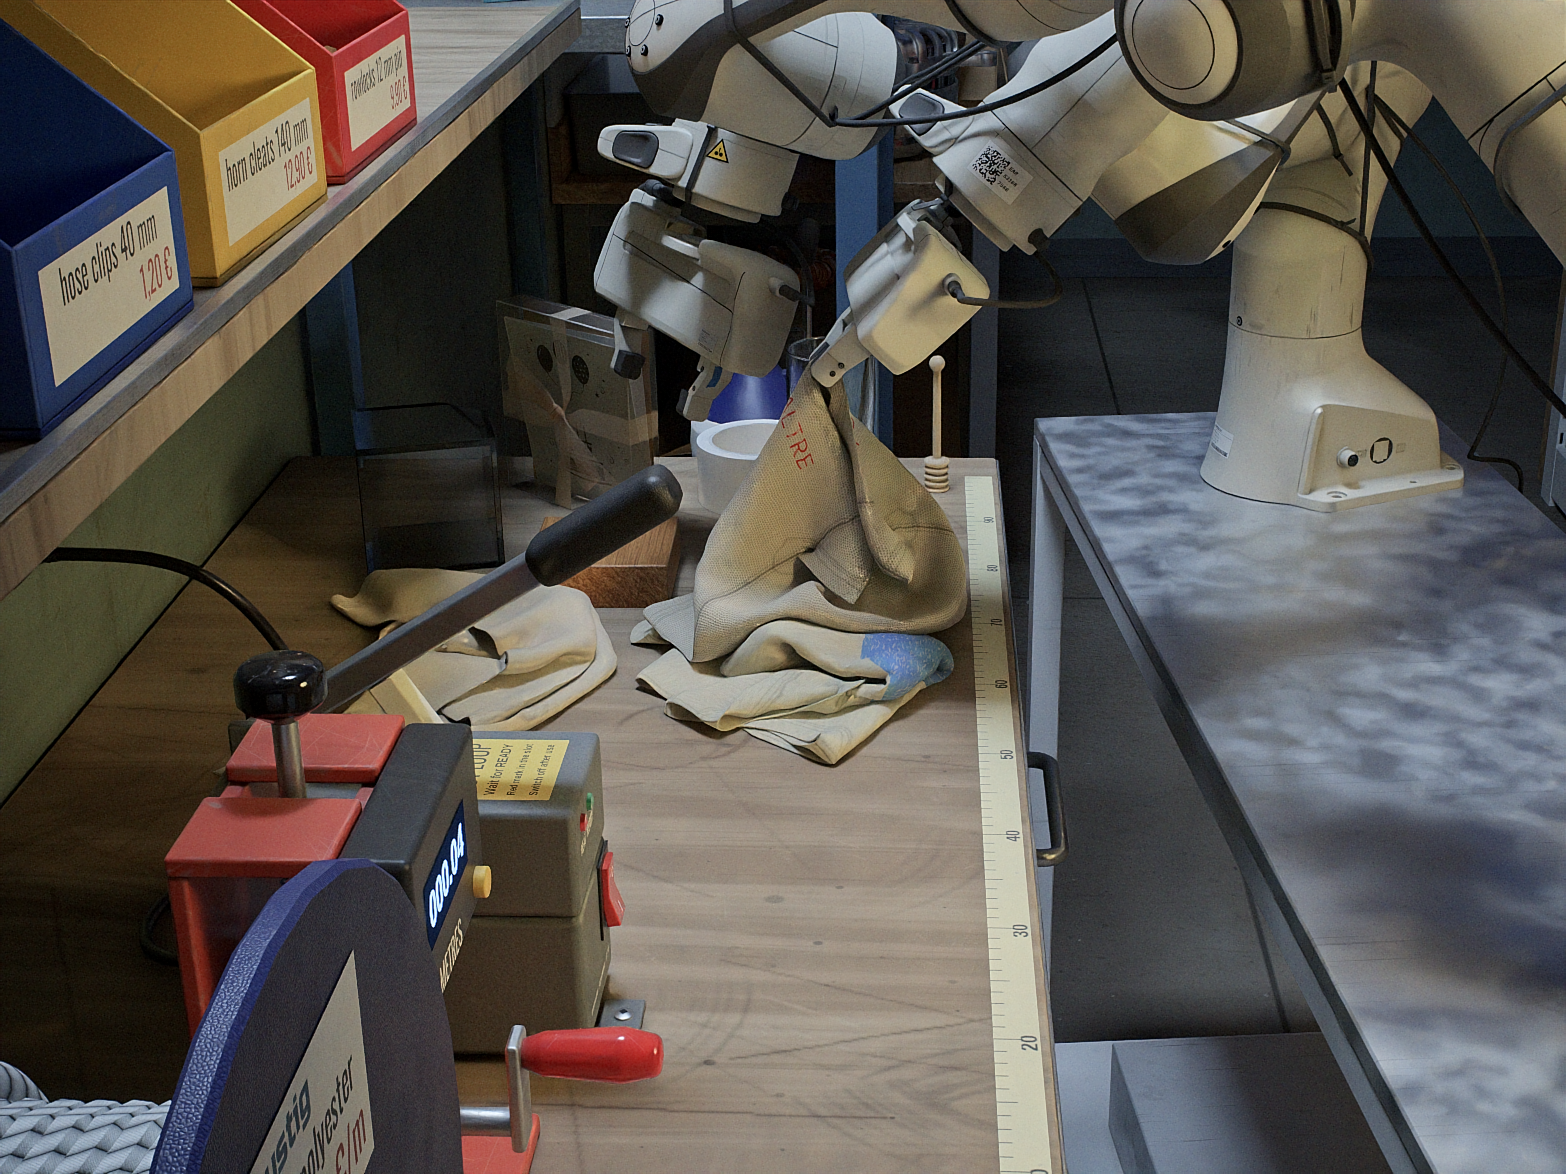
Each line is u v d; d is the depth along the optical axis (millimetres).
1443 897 1229
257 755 835
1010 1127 956
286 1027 486
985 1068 998
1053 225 1322
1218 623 1596
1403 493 1833
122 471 722
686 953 1094
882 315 1262
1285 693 1482
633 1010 1040
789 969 1079
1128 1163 2077
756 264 1426
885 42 1365
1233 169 1358
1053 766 1505
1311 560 1708
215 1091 440
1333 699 1472
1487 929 1197
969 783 1260
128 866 1187
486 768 992
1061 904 2865
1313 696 1477
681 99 1320
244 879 830
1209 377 5059
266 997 470
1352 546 1735
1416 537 1751
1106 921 2823
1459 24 971
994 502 1699
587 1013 995
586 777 988
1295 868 1262
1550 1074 1072
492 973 984
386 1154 578
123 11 1002
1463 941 1186
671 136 1449
